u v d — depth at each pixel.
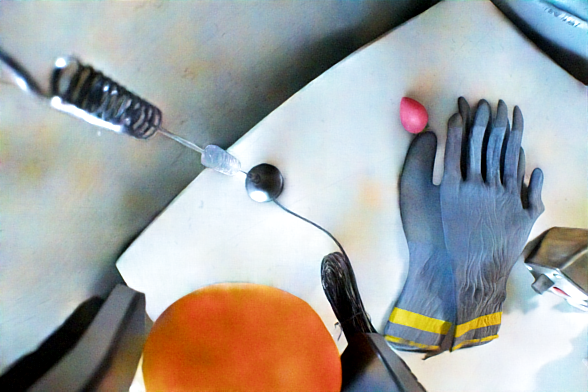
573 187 0.159
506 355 0.161
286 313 0.052
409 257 0.173
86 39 0.096
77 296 0.308
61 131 0.122
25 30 0.082
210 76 0.223
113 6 0.094
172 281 0.193
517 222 0.148
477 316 0.160
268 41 0.239
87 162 0.169
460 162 0.167
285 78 0.342
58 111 0.111
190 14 0.139
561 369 0.157
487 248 0.150
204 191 0.191
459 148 0.158
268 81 0.315
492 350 0.163
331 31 0.308
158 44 0.142
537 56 0.164
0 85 0.088
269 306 0.053
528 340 0.160
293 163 0.185
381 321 0.176
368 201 0.179
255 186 0.171
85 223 0.222
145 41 0.130
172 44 0.153
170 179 0.326
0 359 0.277
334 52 0.378
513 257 0.154
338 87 0.183
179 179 0.348
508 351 0.161
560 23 0.189
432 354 0.170
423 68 0.176
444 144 0.174
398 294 0.176
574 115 0.160
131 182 0.254
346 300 0.130
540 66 0.164
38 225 0.155
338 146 0.182
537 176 0.148
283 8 0.203
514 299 0.162
